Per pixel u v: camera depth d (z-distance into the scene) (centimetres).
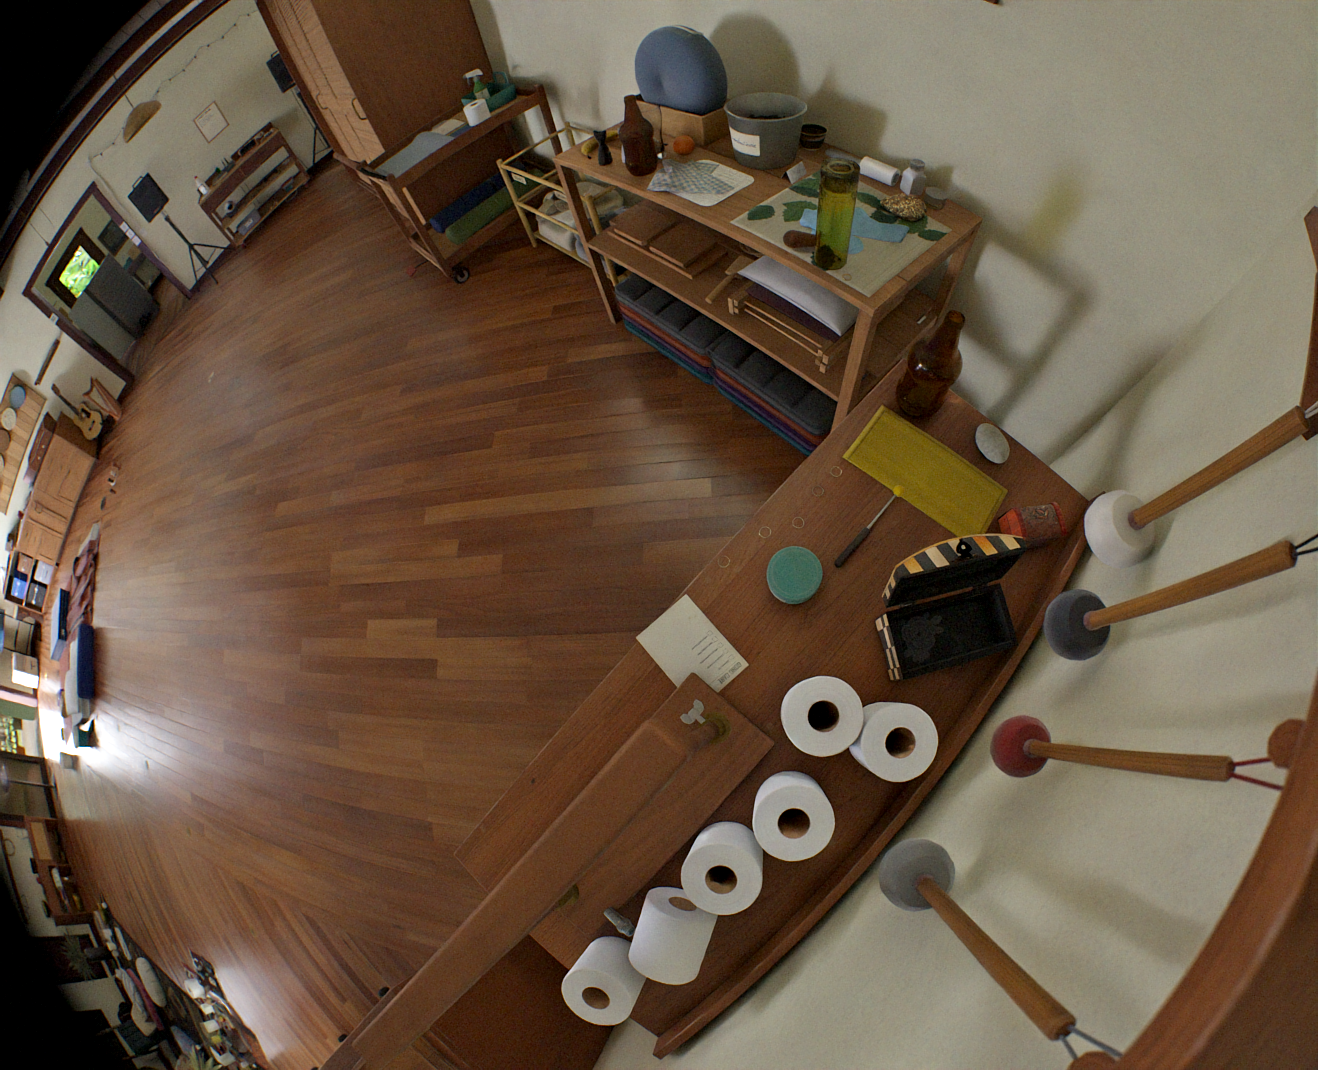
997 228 105.7
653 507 164.9
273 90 162.1
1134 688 39.8
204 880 97.3
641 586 156.6
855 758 67.5
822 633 74.1
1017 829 40.8
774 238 97.4
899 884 38.0
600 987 47.0
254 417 177.8
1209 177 55.8
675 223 142.8
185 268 204.3
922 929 39.7
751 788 66.9
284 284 214.6
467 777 134.7
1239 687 26.0
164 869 89.4
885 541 78.8
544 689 145.4
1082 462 119.2
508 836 62.6
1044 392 139.2
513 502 164.4
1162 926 18.1
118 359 211.8
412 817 128.2
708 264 139.4
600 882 59.0
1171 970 15.0
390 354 186.9
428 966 19.2
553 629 151.4
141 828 92.8
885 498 81.1
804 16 79.5
